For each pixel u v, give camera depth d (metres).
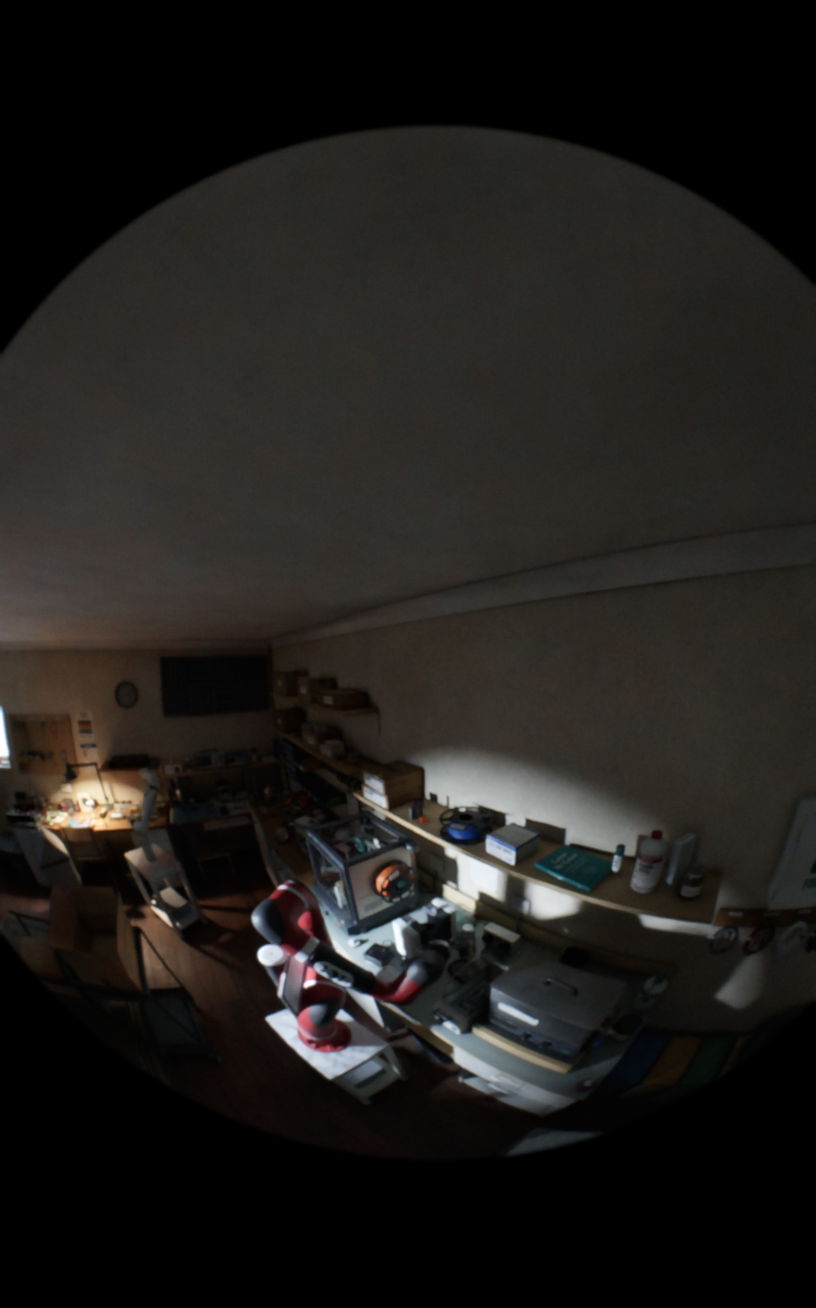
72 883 0.797
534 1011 0.404
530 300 0.135
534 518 0.574
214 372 0.168
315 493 0.437
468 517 0.571
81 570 0.478
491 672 1.181
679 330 0.120
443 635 1.362
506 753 1.127
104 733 1.963
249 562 0.712
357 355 0.194
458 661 1.301
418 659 1.481
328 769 2.242
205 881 2.031
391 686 1.637
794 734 0.441
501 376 0.228
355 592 1.187
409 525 0.598
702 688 0.657
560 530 0.632
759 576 0.529
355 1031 0.535
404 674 1.558
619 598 0.836
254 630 2.226
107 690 2.046
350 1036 0.500
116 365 0.098
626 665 0.823
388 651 1.653
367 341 0.180
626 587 0.818
